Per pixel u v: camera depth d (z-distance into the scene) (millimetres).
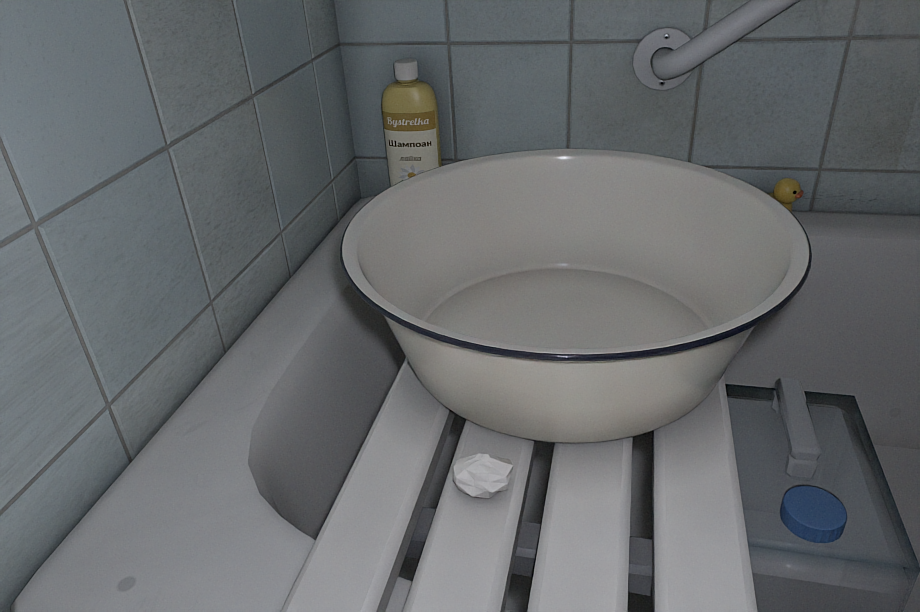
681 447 508
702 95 855
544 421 492
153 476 555
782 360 932
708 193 642
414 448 522
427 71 915
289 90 795
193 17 617
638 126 891
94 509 529
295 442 669
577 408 475
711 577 416
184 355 638
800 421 673
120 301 552
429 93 888
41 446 487
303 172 844
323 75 880
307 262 849
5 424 457
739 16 739
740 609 398
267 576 469
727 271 617
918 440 938
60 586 472
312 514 687
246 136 714
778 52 813
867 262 849
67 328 502
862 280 860
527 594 913
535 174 715
